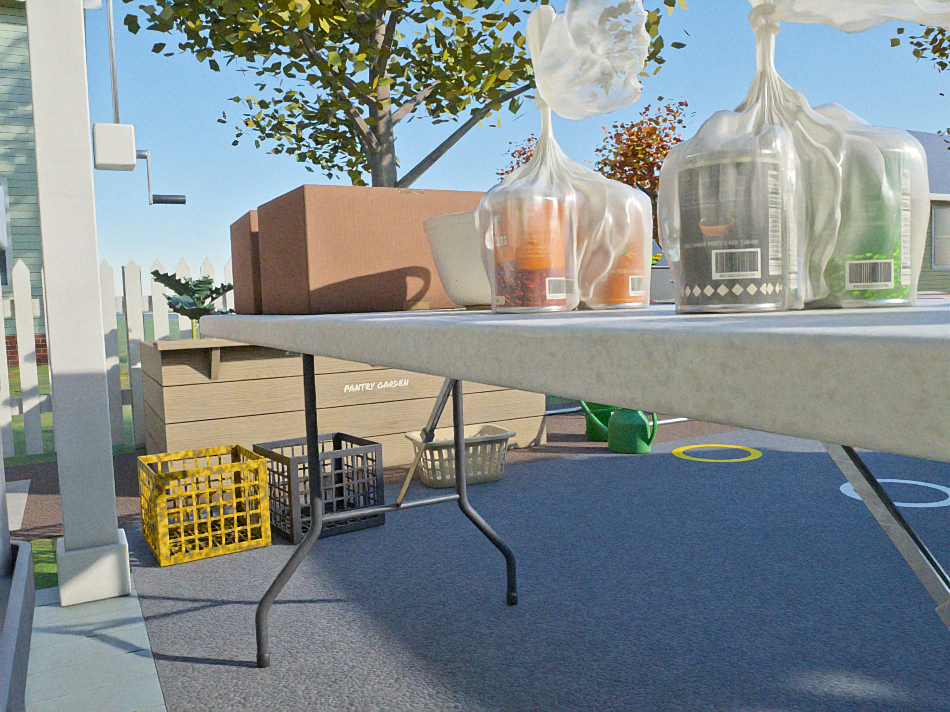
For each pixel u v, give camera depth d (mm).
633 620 1772
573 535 2418
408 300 1260
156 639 1756
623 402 404
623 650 1624
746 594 1897
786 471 3149
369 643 1702
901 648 1579
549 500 2842
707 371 347
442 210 1283
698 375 352
